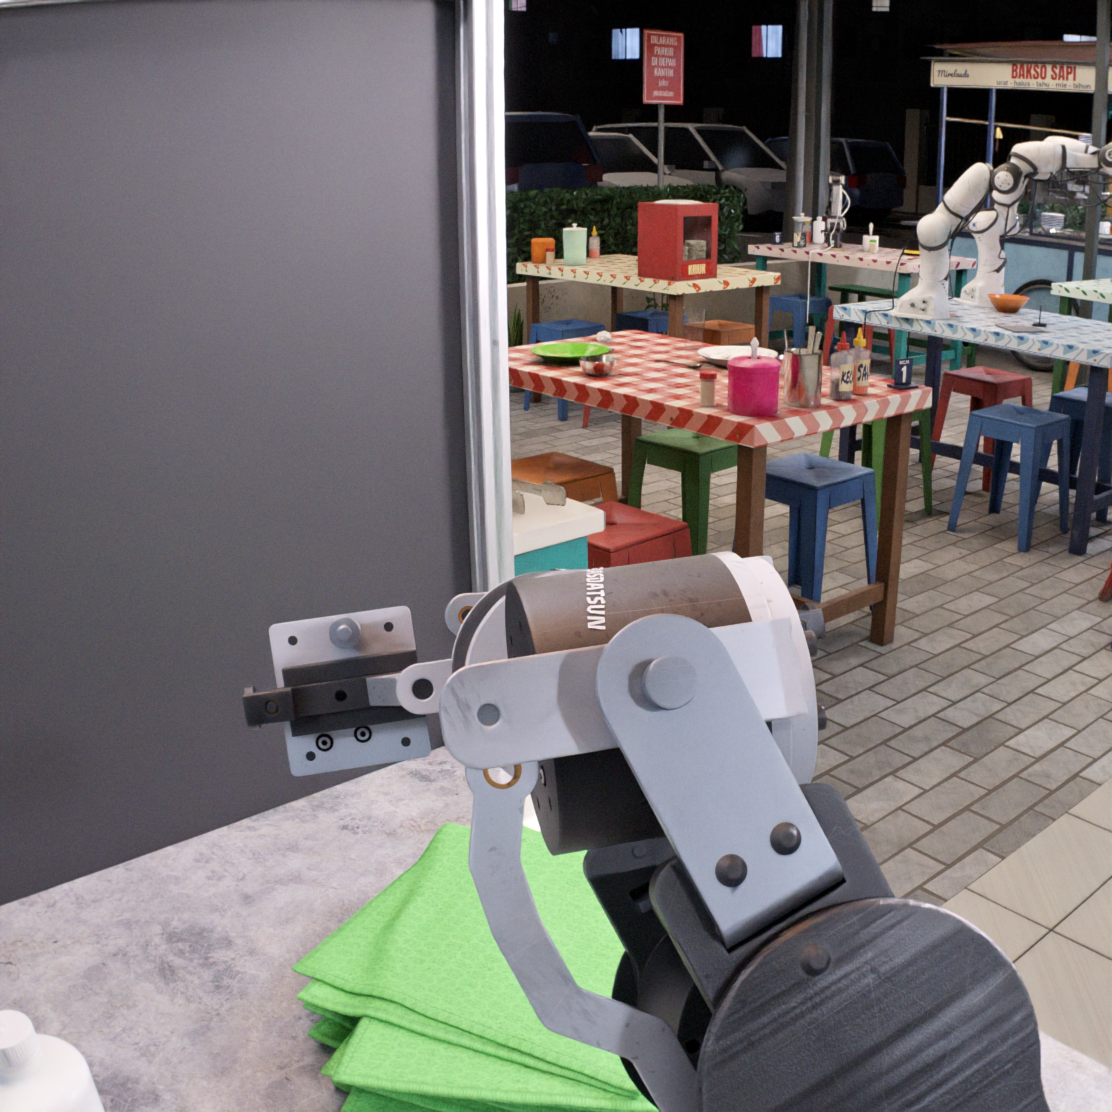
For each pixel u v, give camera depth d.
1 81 0.690
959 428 5.847
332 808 1.021
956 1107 0.198
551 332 5.808
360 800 1.035
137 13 0.740
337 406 0.953
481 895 0.204
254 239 0.860
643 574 0.233
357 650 0.349
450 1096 0.621
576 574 0.235
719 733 0.201
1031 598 3.697
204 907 0.877
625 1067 0.270
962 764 2.715
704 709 0.201
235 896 0.893
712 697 0.202
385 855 0.956
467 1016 0.670
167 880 0.907
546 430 5.693
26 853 0.862
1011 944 2.082
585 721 0.204
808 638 0.236
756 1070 0.192
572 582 0.230
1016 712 2.960
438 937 0.742
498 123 0.941
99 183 0.764
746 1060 0.192
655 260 5.293
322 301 0.916
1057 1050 0.736
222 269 0.850
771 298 7.017
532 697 0.203
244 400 0.895
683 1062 0.206
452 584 1.085
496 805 0.208
